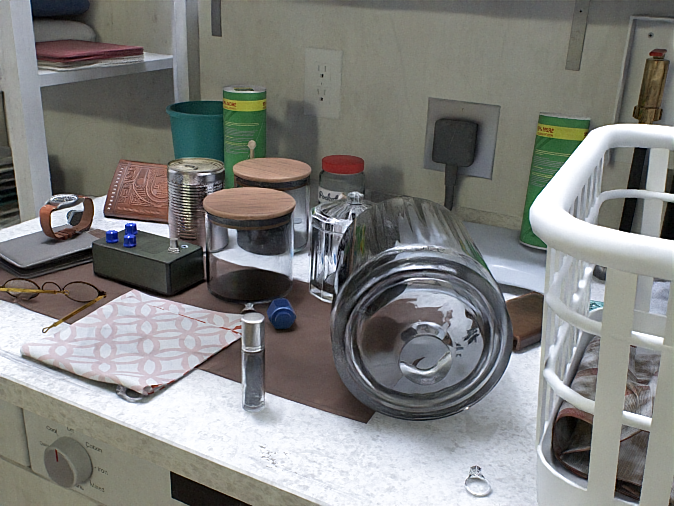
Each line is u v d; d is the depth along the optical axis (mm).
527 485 539
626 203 1010
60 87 1519
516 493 530
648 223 691
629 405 563
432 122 1152
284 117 1283
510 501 522
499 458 568
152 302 796
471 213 1163
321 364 690
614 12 984
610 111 1025
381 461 559
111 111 1473
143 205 1047
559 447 558
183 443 570
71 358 664
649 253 372
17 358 680
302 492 522
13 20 970
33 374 655
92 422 611
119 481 732
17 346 701
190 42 1296
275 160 978
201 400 627
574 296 585
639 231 1058
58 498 803
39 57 1122
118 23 1393
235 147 1097
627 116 1013
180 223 925
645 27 968
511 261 955
